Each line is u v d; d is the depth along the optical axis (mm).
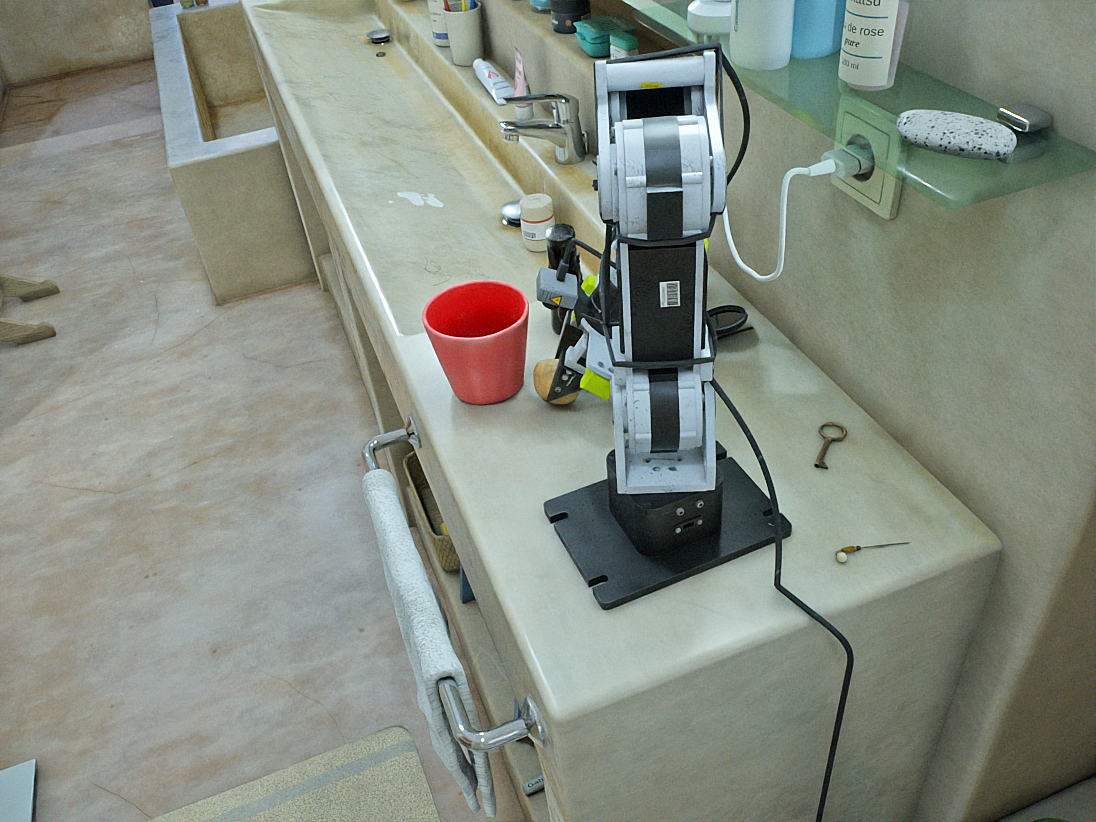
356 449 2253
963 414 759
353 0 2297
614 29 1341
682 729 745
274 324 2723
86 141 3979
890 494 810
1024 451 704
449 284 1219
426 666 791
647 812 807
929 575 746
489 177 1552
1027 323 662
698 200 566
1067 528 688
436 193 1478
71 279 3049
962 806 950
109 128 4033
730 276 1085
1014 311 671
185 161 2553
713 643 708
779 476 840
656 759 758
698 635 715
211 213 2655
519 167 1493
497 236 1384
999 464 735
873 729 875
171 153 2603
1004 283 672
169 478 2233
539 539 807
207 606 1911
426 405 967
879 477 827
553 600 754
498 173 1561
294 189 2622
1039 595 738
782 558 766
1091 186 577
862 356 873
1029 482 708
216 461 2266
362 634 1819
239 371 2553
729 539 774
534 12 1551
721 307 1024
